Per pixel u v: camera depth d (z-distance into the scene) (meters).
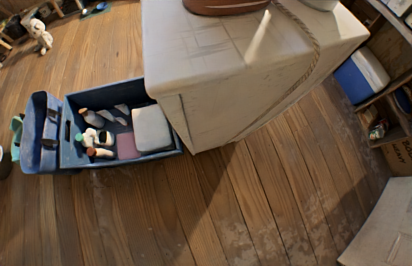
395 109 0.527
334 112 0.890
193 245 0.463
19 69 0.966
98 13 1.433
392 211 0.330
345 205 0.509
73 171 0.549
